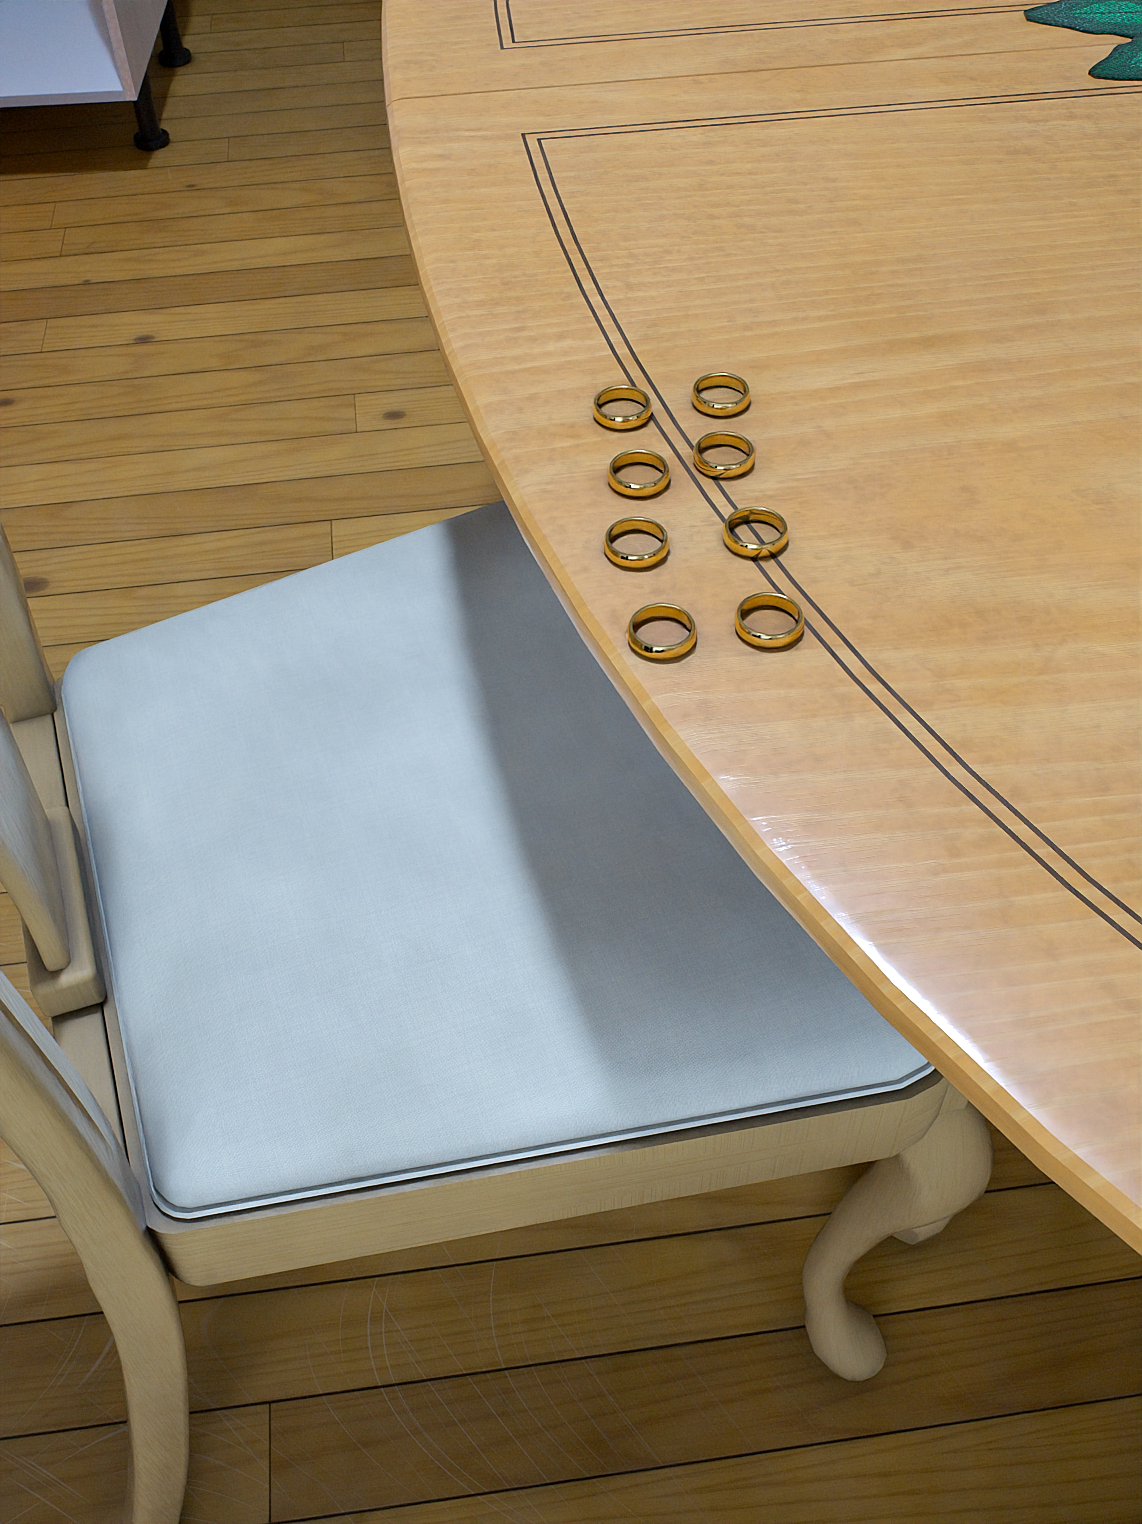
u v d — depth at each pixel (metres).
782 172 0.714
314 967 0.743
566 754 0.838
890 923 0.421
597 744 0.843
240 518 1.740
